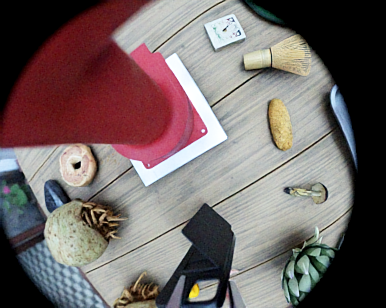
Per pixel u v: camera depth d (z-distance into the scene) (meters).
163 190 0.310
